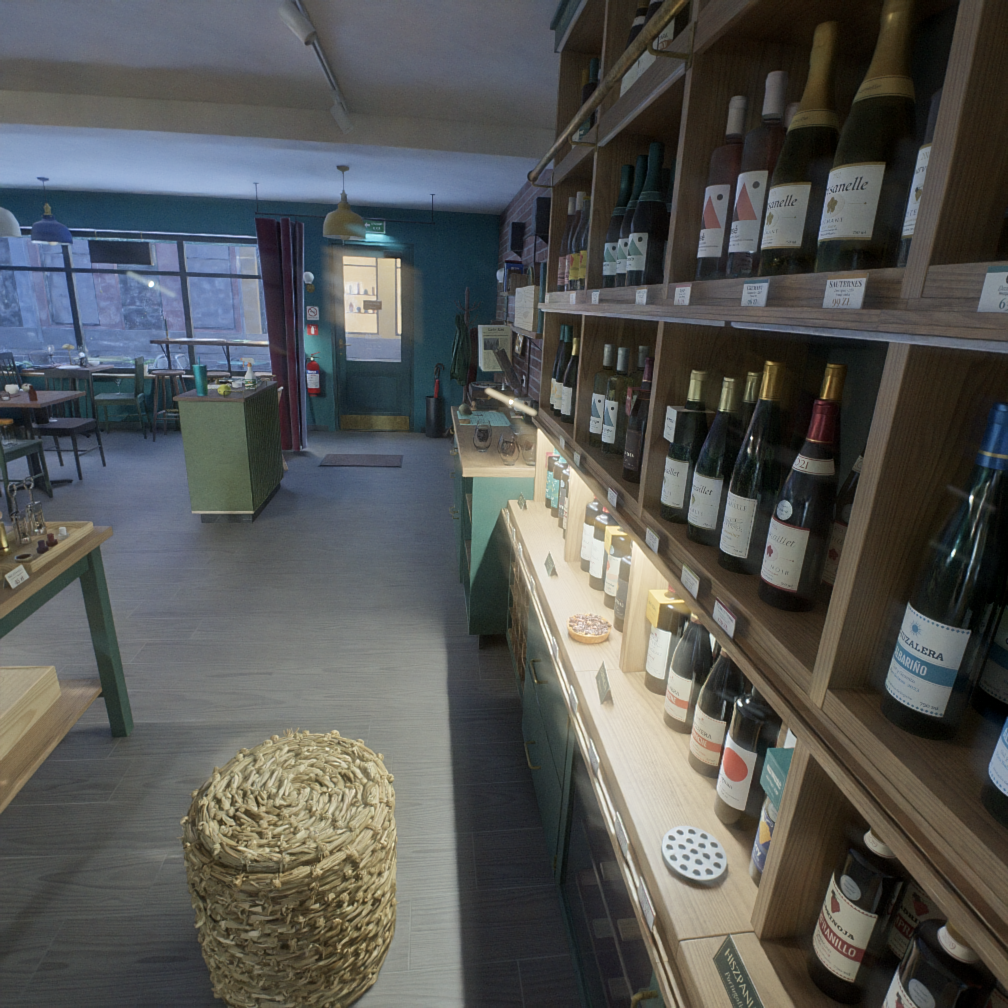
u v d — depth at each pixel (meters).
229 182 5.459
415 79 2.730
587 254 1.711
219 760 2.072
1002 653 0.604
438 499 4.966
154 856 1.697
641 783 1.064
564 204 2.226
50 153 4.450
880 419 0.588
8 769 1.688
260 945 1.192
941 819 0.511
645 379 1.387
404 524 4.375
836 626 0.652
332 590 3.336
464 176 4.811
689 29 1.014
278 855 1.182
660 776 1.082
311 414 7.205
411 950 1.488
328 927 1.231
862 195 0.669
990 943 0.431
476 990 1.404
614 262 1.614
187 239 6.556
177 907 1.556
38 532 1.862
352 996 1.344
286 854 1.176
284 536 4.048
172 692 2.412
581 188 2.216
